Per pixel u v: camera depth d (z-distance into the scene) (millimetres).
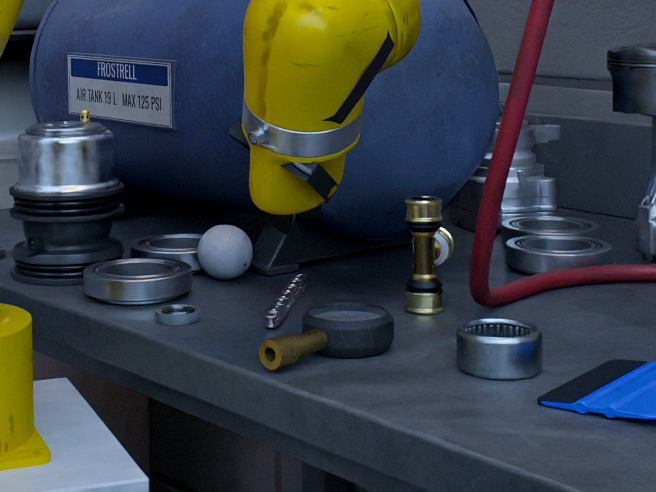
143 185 1338
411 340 946
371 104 1082
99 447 901
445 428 772
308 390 841
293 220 1152
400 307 1034
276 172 939
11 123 1642
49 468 867
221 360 906
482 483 729
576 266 1110
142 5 1283
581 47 1427
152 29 1249
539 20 902
